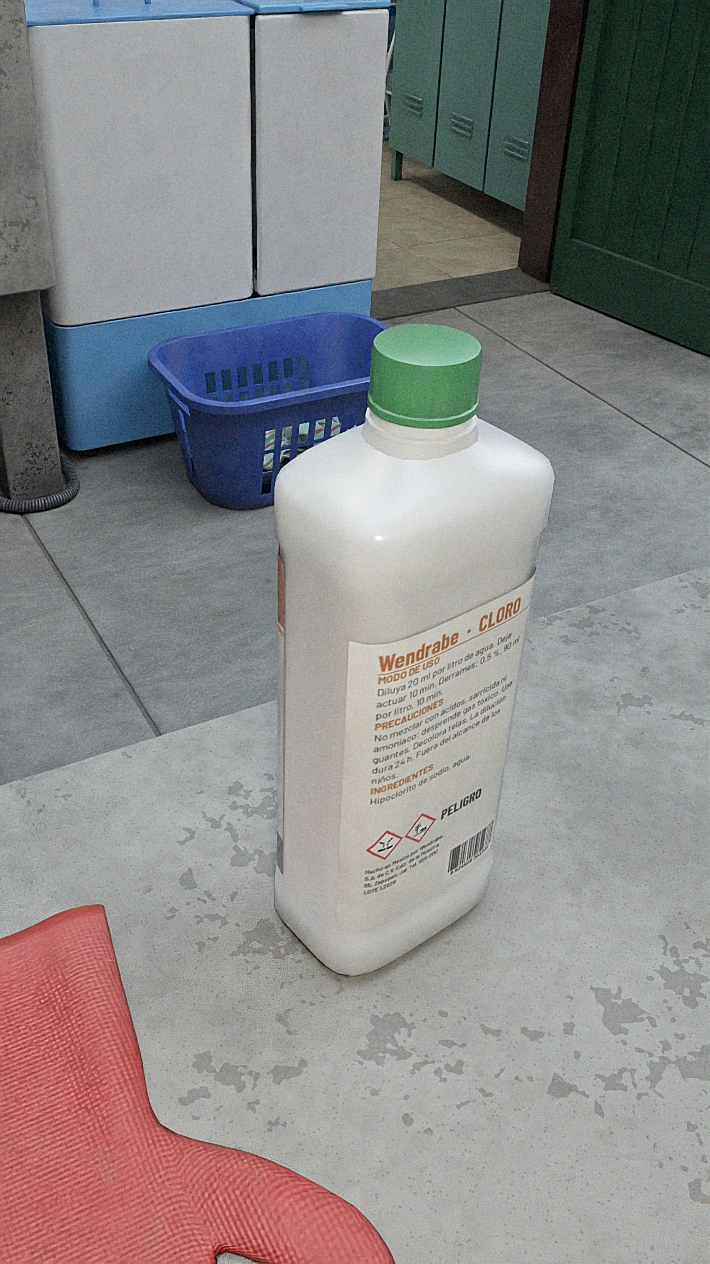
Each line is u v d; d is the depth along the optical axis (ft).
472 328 10.337
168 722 5.948
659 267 10.098
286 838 1.577
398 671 1.302
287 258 7.984
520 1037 1.559
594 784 1.958
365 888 1.504
